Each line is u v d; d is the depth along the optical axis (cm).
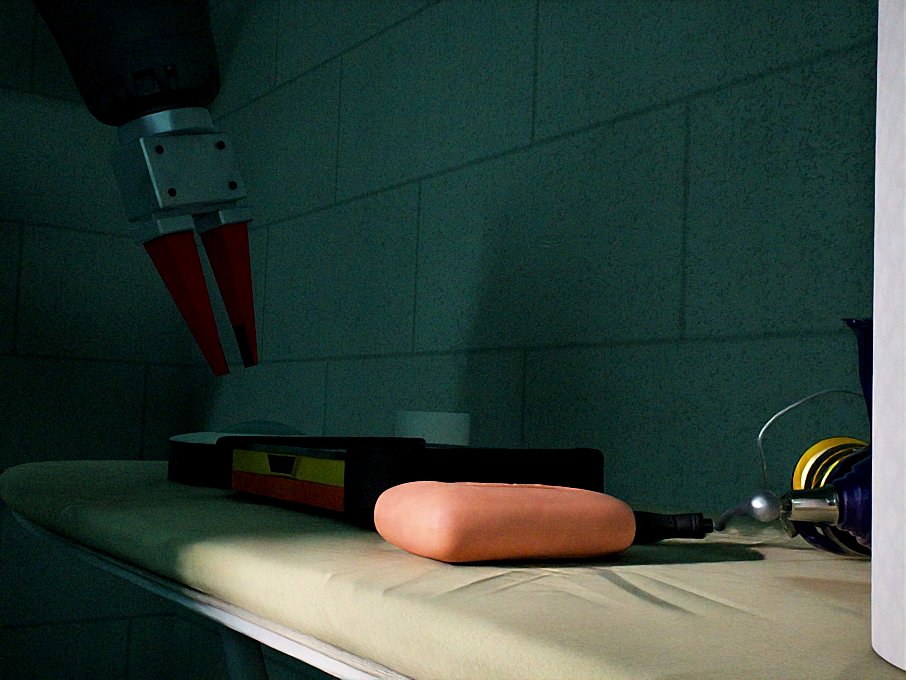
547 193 101.5
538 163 103.0
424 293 118.1
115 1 71.2
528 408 101.5
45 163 162.9
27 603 159.2
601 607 30.5
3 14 160.4
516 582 34.6
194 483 73.4
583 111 98.1
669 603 31.7
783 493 76.8
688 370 85.1
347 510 47.8
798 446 76.1
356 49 135.5
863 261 72.9
